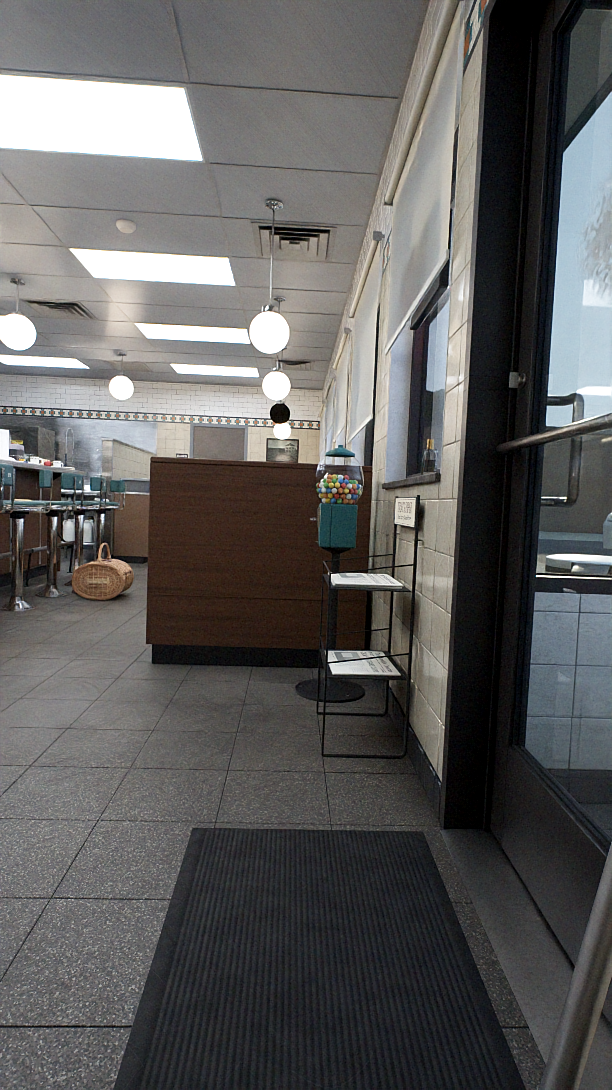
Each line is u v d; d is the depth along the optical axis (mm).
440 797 1607
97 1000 995
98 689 2584
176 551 2984
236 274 4928
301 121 2917
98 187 3624
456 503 1574
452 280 1705
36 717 2233
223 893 1272
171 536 2978
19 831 1479
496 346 1493
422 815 1637
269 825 1554
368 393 3387
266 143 3108
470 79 1598
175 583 2994
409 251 2277
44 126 3044
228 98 2772
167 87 2709
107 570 4757
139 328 6628
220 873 1338
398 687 2274
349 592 3034
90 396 9617
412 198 2257
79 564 5494
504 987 1057
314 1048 919
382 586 2011
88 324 6555
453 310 1680
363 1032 949
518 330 1480
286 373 8627
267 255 4478
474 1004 1013
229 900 1251
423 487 1977
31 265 4915
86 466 9684
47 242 4452
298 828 1546
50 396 9590
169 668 2946
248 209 3821
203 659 3027
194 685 2694
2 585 5231
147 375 9178
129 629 3770
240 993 1015
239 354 7620
